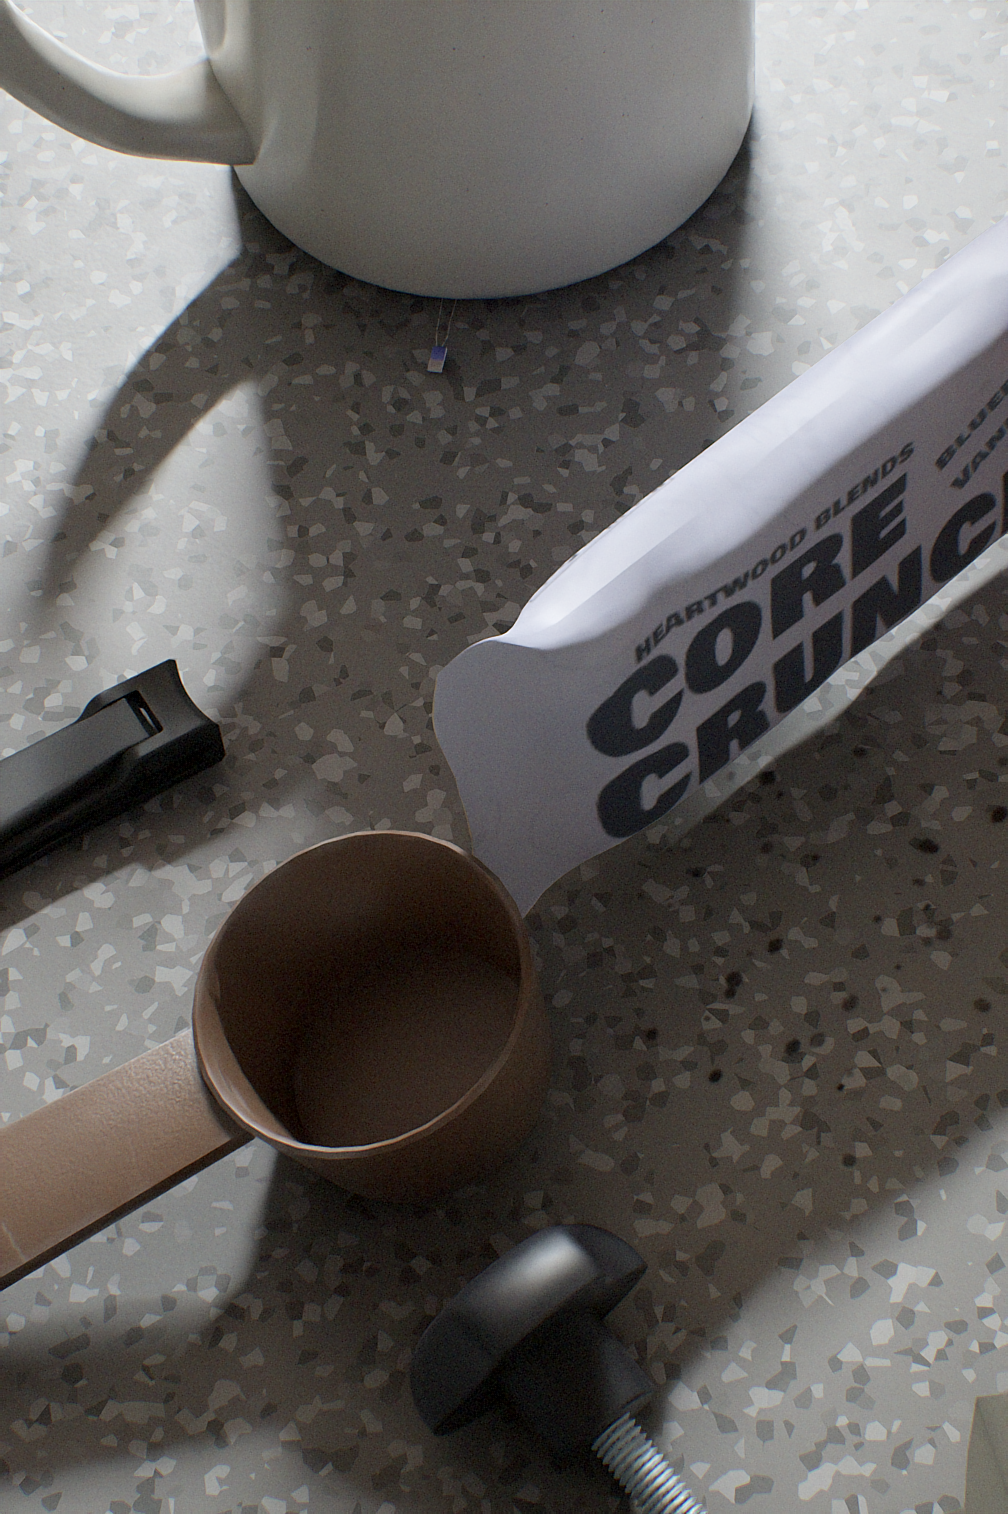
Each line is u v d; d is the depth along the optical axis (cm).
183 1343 45.8
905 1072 47.1
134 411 53.8
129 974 48.7
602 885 48.9
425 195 52.3
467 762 45.2
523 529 52.2
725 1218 46.2
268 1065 46.8
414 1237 46.4
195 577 52.2
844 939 48.2
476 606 51.5
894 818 49.2
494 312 54.4
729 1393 45.0
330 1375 45.5
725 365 53.5
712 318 54.0
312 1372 45.5
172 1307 46.1
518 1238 46.3
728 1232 46.1
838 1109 46.9
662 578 45.1
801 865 48.9
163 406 53.9
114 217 55.9
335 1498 44.6
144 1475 44.9
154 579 52.2
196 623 51.7
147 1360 45.7
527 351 53.9
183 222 55.7
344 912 47.0
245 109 53.1
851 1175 46.4
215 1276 46.3
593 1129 47.0
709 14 51.8
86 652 51.6
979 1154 46.4
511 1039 44.2
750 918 48.5
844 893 48.6
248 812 50.0
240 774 50.3
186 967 48.7
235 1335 45.8
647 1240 46.1
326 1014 47.7
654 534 45.3
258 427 53.5
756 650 47.0
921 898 48.5
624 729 46.0
